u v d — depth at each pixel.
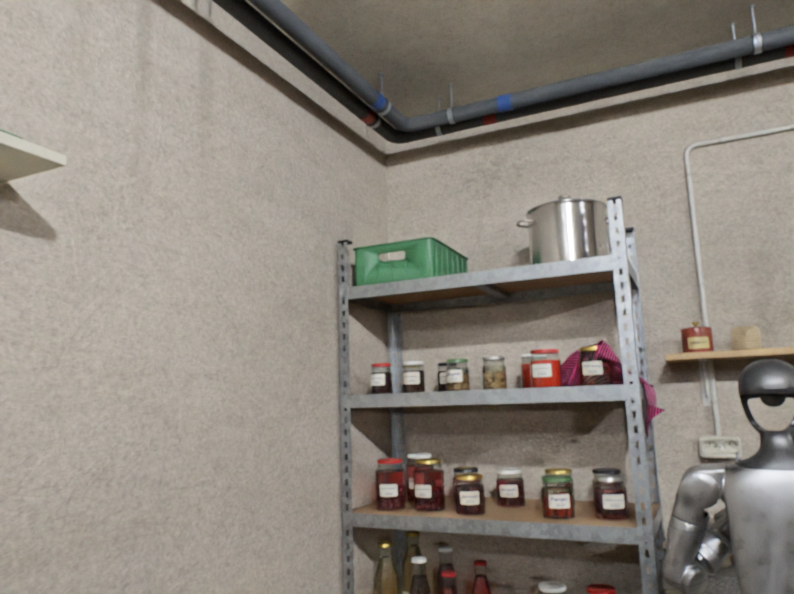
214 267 1.557
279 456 1.717
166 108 1.463
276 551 1.664
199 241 1.518
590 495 2.039
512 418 2.183
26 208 1.124
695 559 1.267
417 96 2.256
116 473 1.239
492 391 1.791
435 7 1.747
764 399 1.185
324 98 2.143
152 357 1.350
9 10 1.132
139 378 1.313
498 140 2.347
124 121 1.346
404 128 2.197
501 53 1.992
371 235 2.363
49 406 1.125
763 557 1.113
